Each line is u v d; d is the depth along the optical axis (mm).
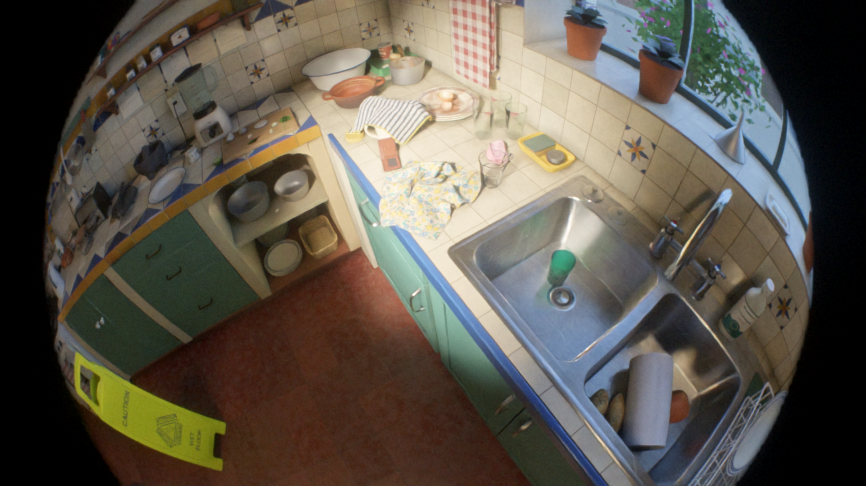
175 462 1225
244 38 1215
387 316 1732
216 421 1343
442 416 1408
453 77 1380
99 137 975
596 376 777
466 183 948
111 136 1040
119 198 1081
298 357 1624
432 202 916
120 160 1165
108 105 848
